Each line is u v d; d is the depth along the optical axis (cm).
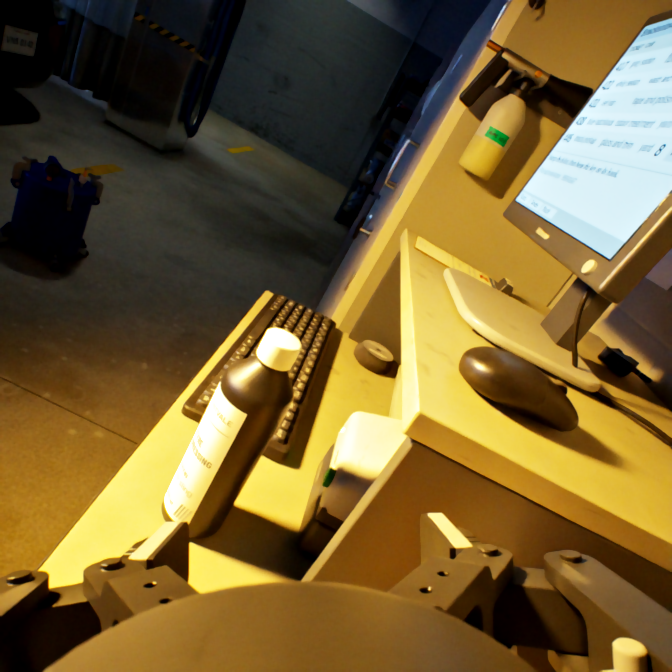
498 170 113.2
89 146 405.1
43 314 205.9
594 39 101.3
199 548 44.2
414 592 9.1
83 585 11.6
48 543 131.0
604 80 65.7
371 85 826.9
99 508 42.7
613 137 54.6
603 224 47.1
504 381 36.9
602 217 48.0
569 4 99.4
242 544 46.7
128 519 43.1
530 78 100.6
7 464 143.7
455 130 110.9
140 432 178.5
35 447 152.8
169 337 236.5
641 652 8.0
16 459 146.4
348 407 76.8
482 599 10.1
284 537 49.8
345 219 659.1
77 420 169.2
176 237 338.5
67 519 138.9
